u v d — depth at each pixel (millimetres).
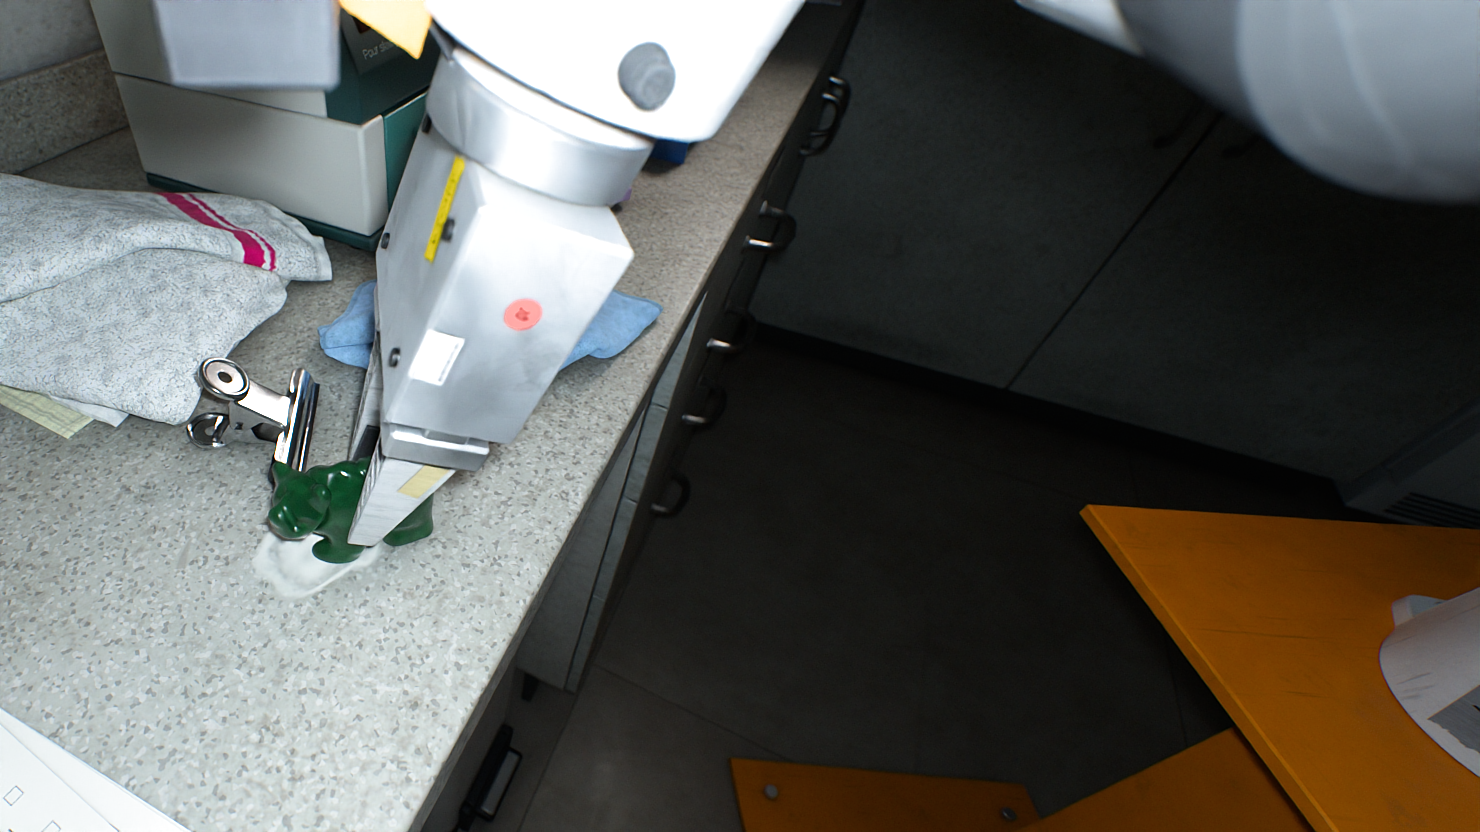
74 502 340
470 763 914
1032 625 1277
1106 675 1207
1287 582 494
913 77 1330
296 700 268
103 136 675
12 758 250
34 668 278
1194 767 566
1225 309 1312
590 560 843
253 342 434
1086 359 1478
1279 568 503
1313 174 1147
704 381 998
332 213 490
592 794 1073
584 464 356
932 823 1030
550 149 167
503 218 161
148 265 410
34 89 601
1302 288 1240
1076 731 1138
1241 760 533
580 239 168
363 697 268
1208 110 1162
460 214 173
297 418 363
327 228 502
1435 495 1317
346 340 402
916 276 1544
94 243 393
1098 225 1329
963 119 1332
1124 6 108
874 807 1046
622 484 733
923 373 1735
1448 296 1156
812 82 780
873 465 1569
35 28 601
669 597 1325
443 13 153
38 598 301
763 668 1220
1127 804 621
